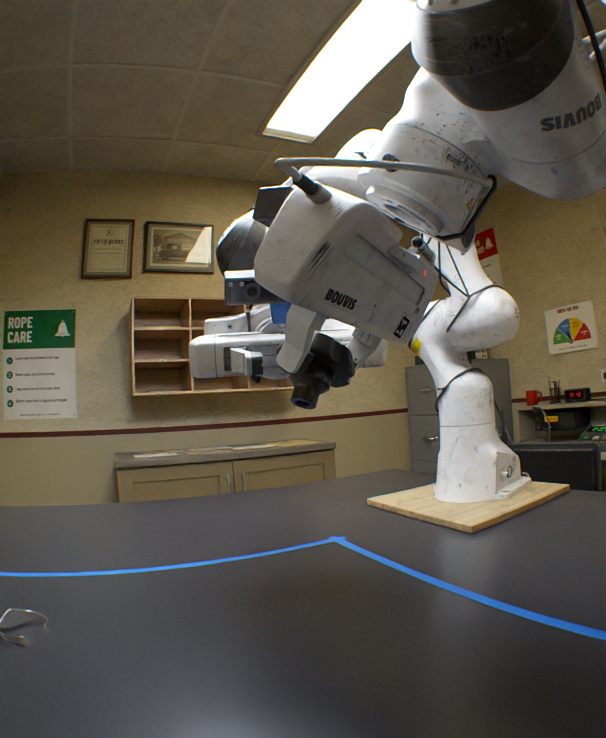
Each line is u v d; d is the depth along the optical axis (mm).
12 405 1928
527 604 337
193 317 2451
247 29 1337
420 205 278
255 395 2584
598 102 167
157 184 2417
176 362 2135
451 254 747
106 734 175
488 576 426
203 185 2554
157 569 516
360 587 450
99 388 2175
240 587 465
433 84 255
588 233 2227
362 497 926
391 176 268
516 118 184
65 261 2133
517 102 170
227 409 2498
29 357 1999
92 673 249
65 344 2104
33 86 1334
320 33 1398
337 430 2808
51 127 1695
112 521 759
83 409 2122
